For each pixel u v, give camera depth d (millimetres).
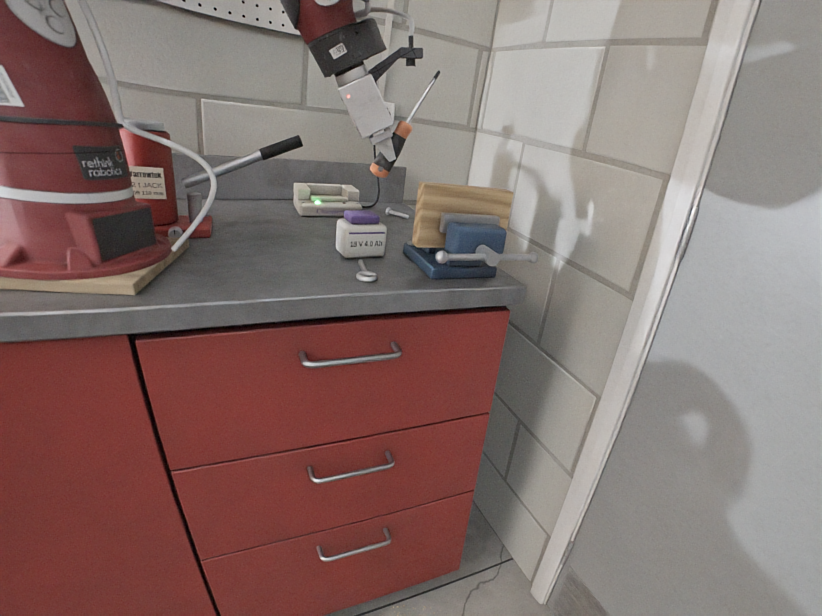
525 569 1230
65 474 493
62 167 419
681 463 750
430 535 975
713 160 635
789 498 585
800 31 498
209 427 576
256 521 696
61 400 455
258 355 571
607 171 823
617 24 745
